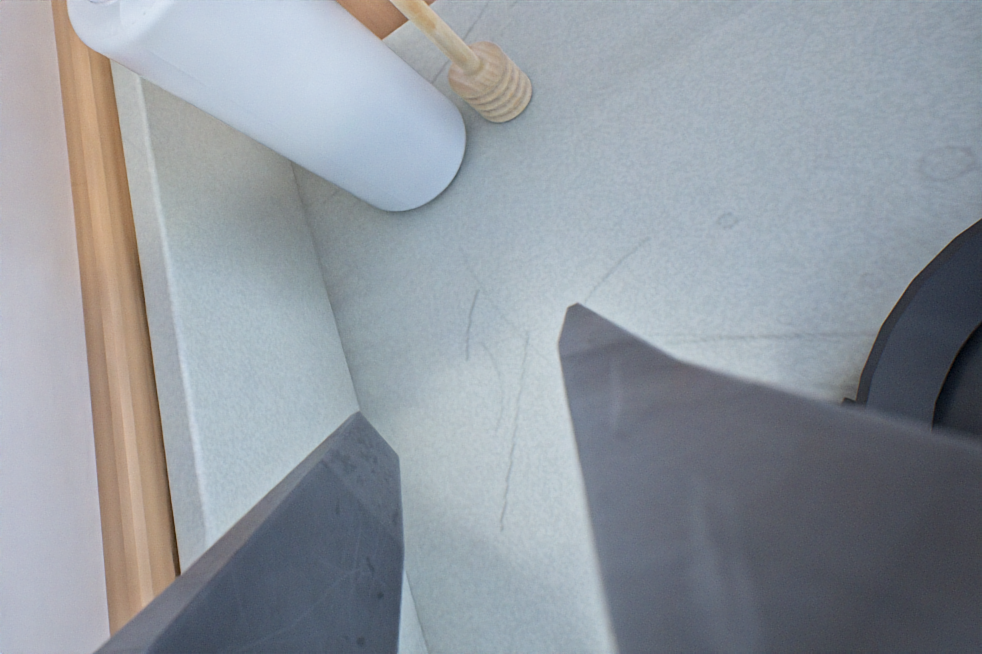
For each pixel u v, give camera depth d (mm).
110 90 292
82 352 234
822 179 221
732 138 238
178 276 241
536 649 230
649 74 259
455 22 313
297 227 319
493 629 239
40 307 230
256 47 206
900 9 223
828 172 221
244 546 89
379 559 105
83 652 190
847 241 213
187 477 210
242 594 86
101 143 271
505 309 265
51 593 190
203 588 83
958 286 183
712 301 228
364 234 310
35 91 277
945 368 183
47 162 264
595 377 73
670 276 237
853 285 210
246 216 291
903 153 212
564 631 227
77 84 284
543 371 251
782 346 215
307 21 216
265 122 230
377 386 286
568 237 259
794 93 231
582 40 277
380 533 107
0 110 259
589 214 257
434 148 272
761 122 234
